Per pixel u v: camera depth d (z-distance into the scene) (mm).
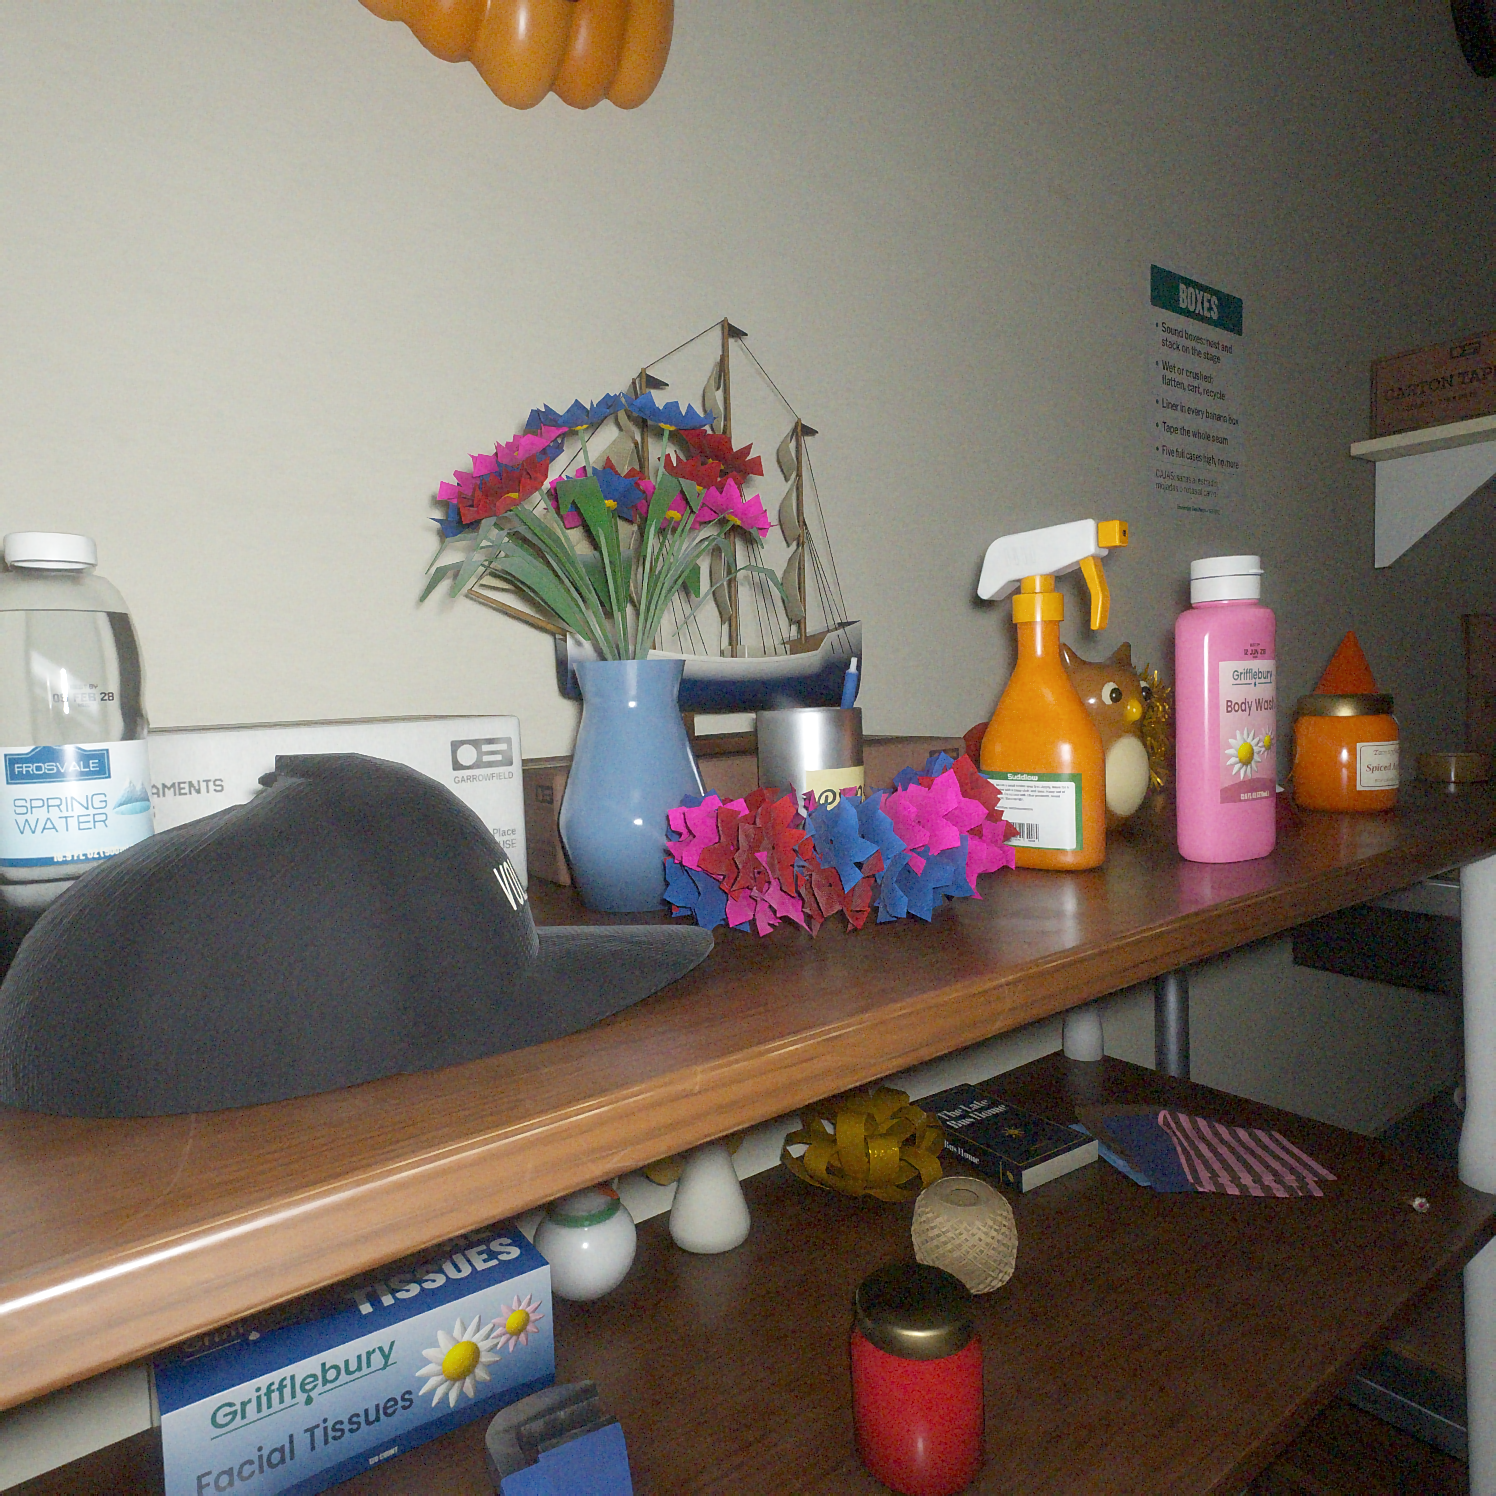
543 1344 691
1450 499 1520
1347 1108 1899
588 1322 762
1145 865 661
